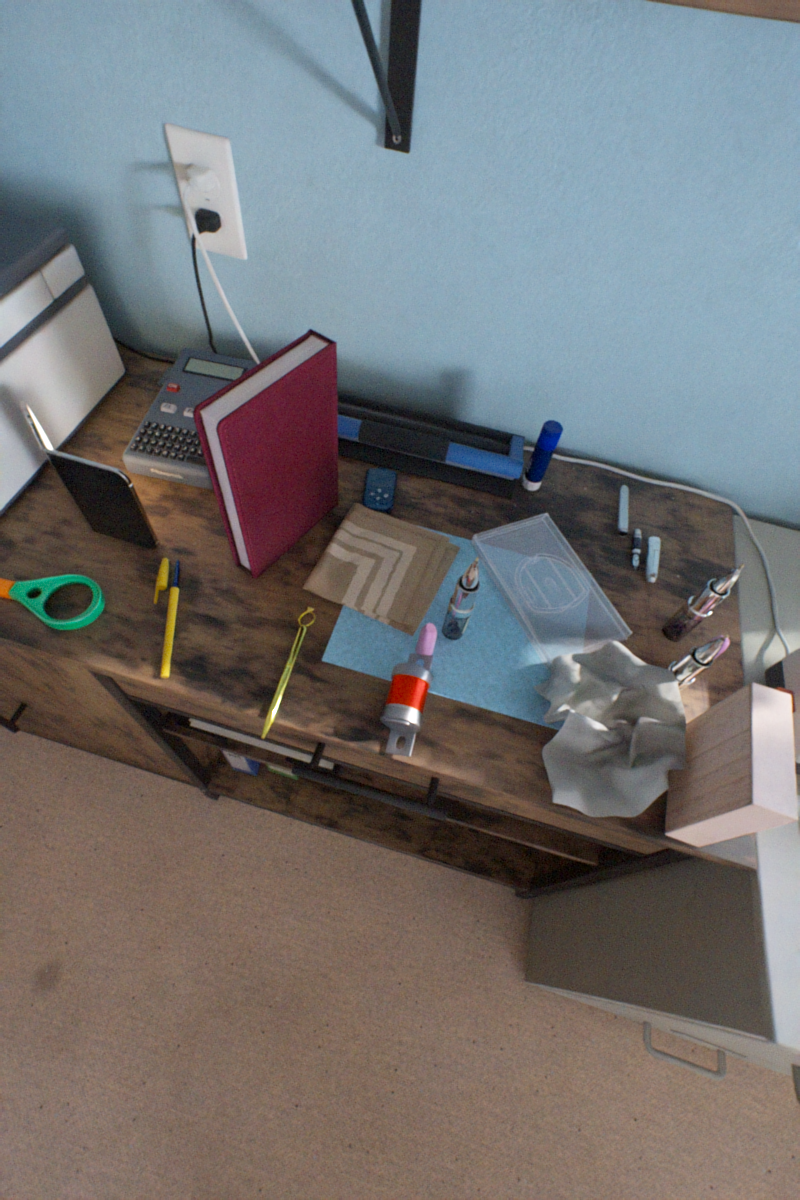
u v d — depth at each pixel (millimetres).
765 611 664
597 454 752
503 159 517
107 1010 983
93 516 593
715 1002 520
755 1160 956
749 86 443
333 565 617
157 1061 953
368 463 712
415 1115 943
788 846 521
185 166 594
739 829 432
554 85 469
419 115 508
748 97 447
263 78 519
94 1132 906
